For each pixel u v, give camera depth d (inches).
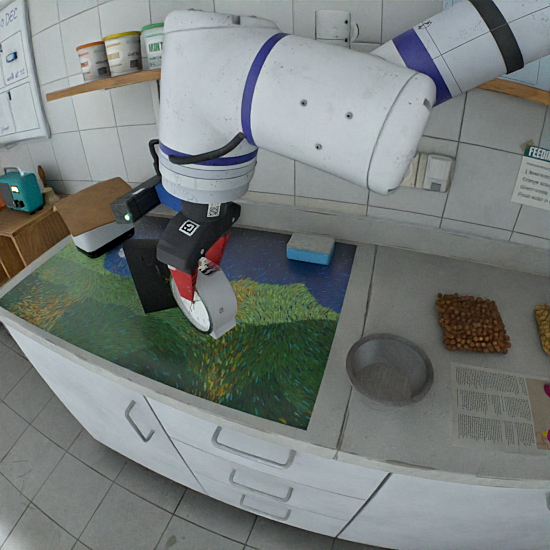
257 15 24.61
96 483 43.20
